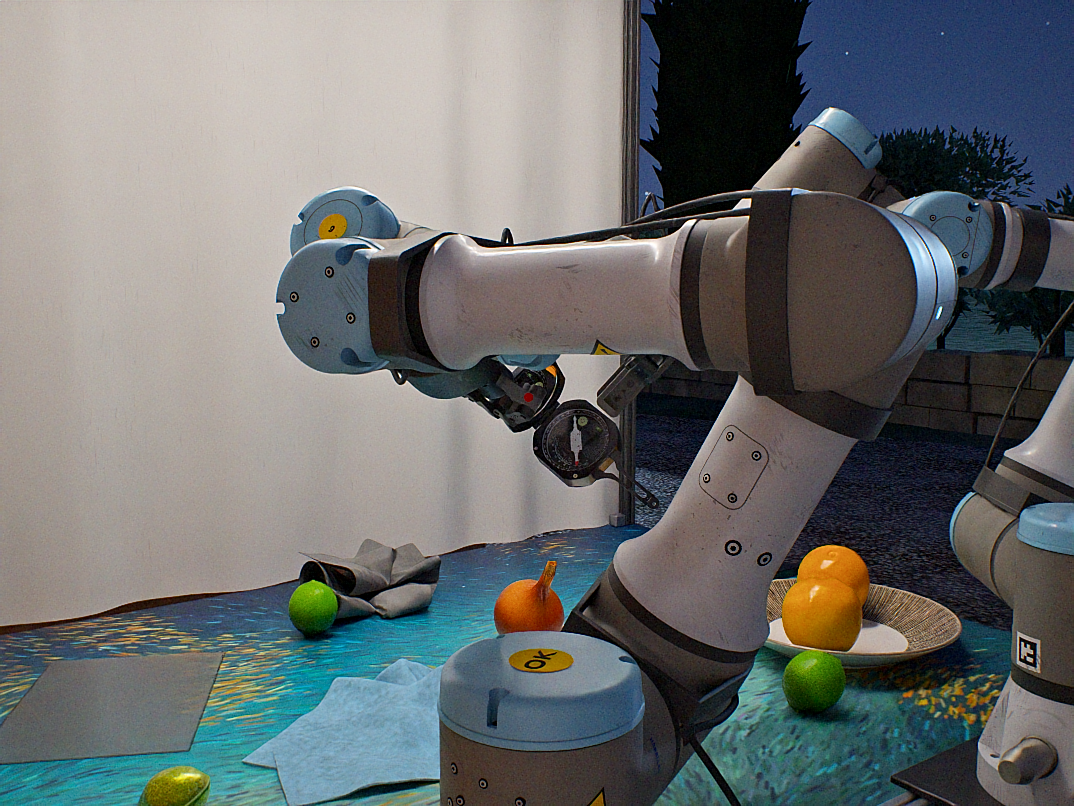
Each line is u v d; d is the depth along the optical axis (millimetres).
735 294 397
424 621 1213
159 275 1258
